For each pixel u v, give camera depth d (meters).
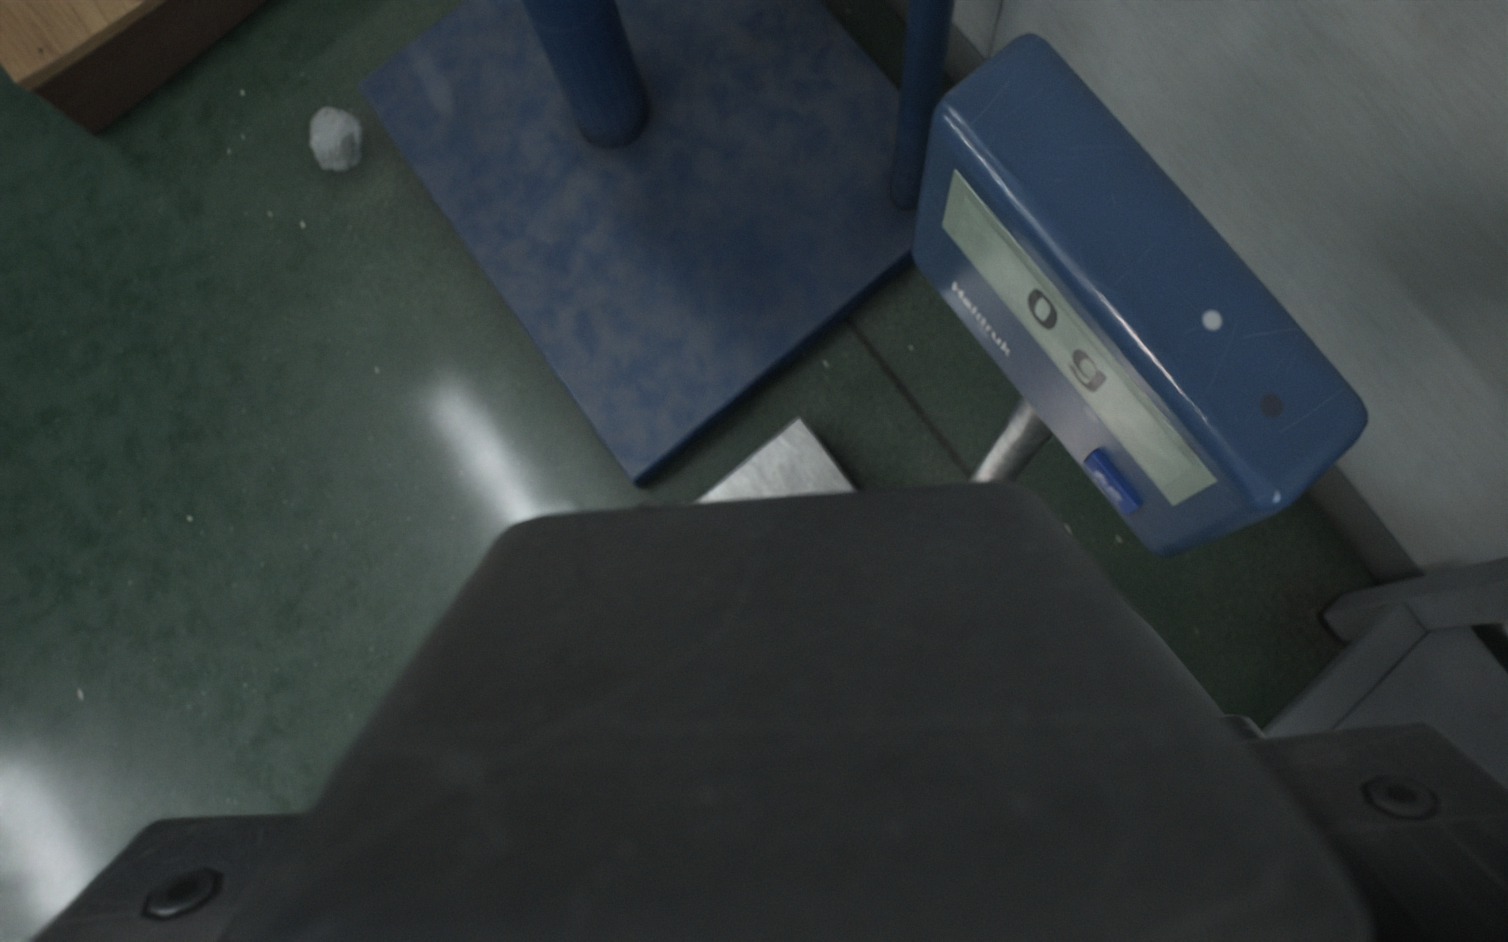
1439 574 0.975
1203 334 0.397
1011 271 0.451
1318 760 0.065
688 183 1.296
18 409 1.336
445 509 1.276
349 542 1.274
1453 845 0.056
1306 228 0.931
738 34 1.335
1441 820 0.058
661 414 1.235
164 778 1.225
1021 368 0.519
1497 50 0.651
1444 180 0.751
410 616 1.251
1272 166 0.920
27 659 1.264
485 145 1.321
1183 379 0.395
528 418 1.295
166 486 1.302
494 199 1.305
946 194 0.464
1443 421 0.921
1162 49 0.953
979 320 0.527
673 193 1.294
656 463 1.229
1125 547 1.224
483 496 1.277
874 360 1.288
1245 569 1.212
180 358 1.338
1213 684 1.187
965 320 0.547
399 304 1.336
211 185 1.389
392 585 1.260
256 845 0.064
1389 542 1.122
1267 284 1.039
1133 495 0.491
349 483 1.290
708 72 1.326
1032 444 0.662
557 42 1.097
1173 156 1.045
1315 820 0.060
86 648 1.263
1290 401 0.390
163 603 1.270
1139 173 0.412
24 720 1.249
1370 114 0.776
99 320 1.357
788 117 1.307
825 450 1.186
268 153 1.394
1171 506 0.462
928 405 1.272
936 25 0.922
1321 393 0.390
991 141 0.418
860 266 1.261
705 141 1.306
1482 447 0.894
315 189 1.378
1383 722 0.978
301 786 1.215
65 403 1.334
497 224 1.297
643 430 1.232
